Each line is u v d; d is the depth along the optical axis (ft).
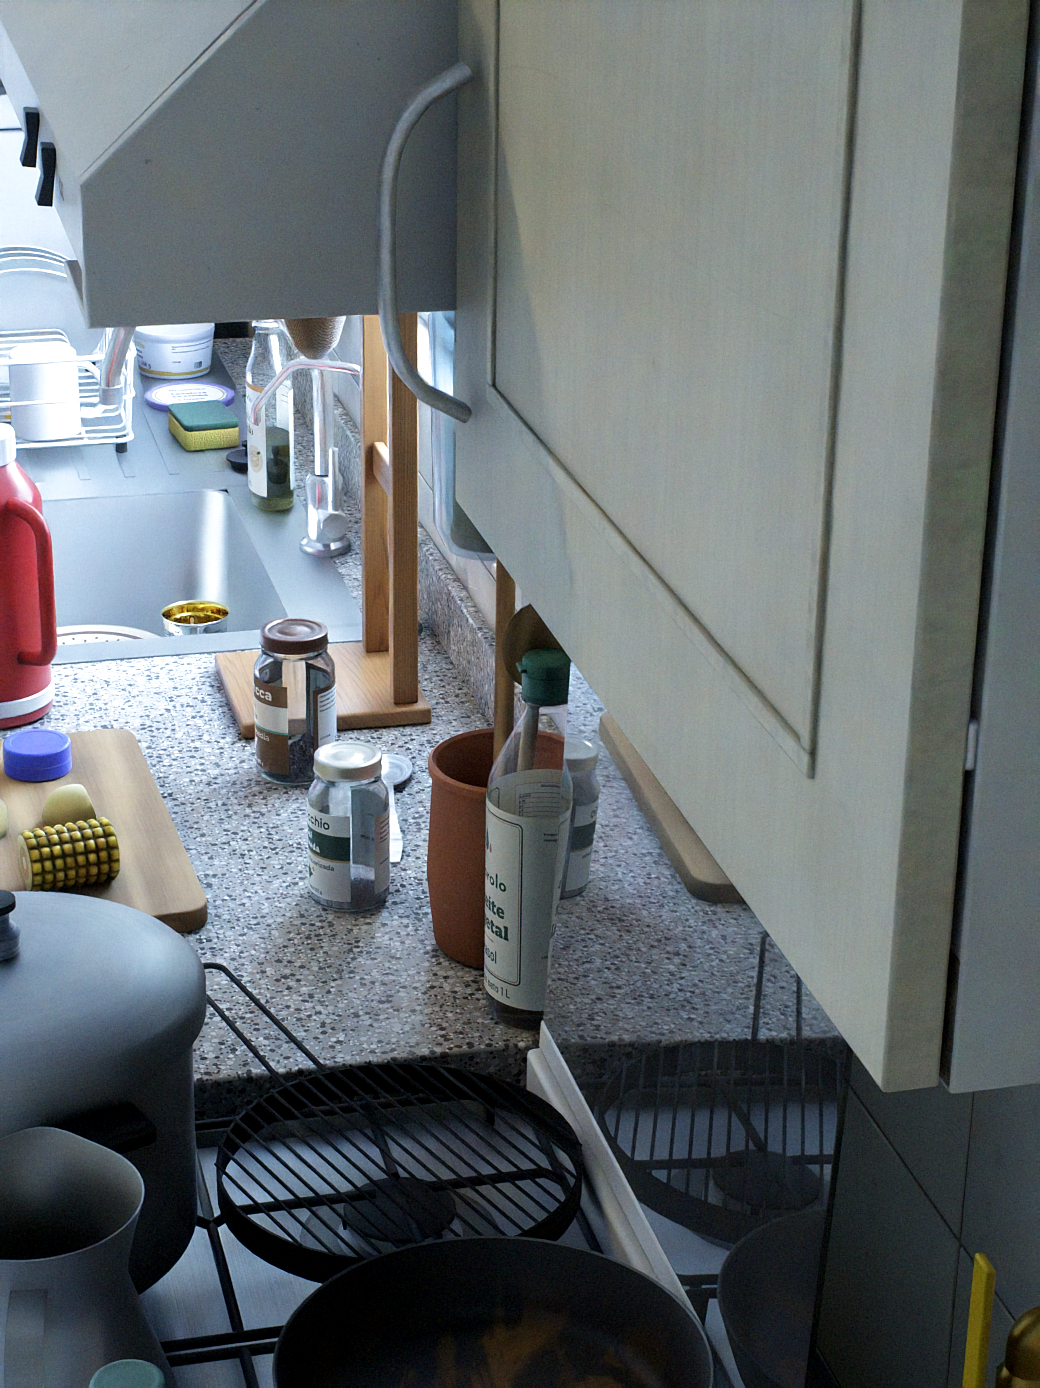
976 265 1.879
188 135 3.264
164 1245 5.207
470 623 7.964
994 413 1.927
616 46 2.608
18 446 9.984
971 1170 4.657
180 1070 5.152
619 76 2.606
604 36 2.645
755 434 2.298
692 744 2.551
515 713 7.493
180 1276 5.481
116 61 3.581
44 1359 4.364
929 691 1.999
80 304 3.388
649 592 2.650
